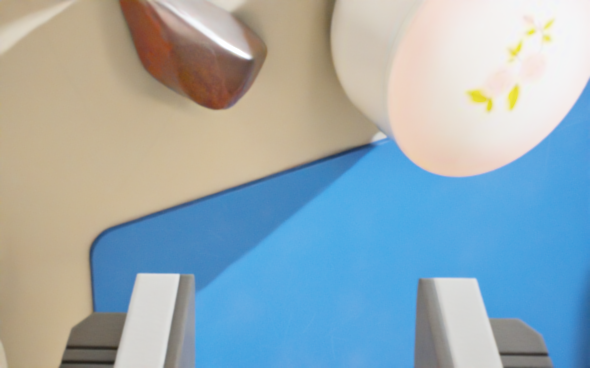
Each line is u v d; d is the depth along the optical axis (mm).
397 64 587
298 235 679
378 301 725
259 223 664
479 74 600
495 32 595
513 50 603
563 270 782
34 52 573
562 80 628
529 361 186
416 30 583
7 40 565
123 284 642
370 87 605
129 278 643
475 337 181
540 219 755
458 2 584
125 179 621
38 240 614
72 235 621
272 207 664
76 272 631
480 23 590
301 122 653
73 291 635
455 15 585
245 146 644
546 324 796
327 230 686
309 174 665
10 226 604
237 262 669
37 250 616
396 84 591
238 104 632
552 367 184
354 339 729
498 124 620
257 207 659
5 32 563
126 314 197
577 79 636
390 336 740
